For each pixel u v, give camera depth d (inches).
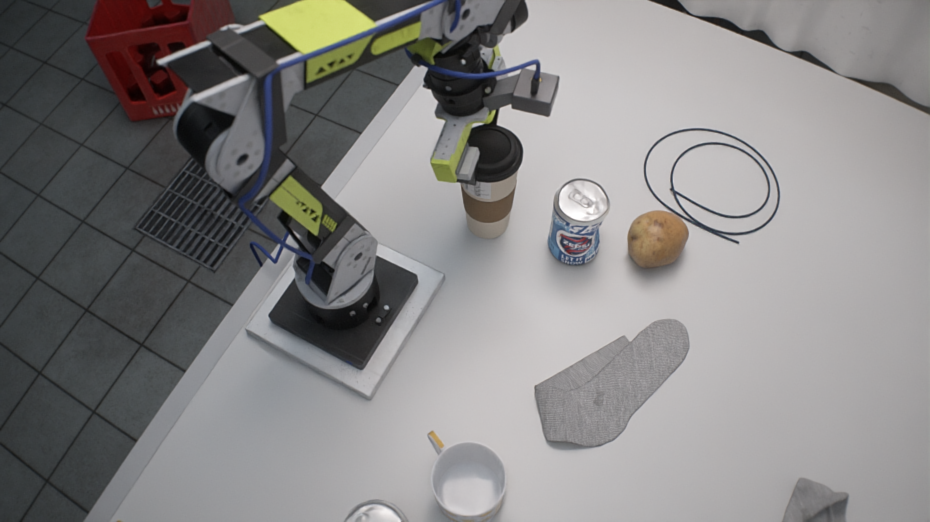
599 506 32.22
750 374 35.26
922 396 34.35
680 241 36.56
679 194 40.52
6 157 78.96
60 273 71.13
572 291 37.71
